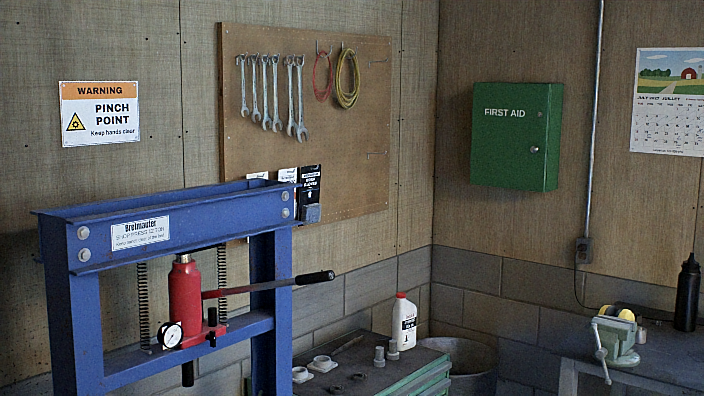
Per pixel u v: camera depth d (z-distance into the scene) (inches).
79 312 60.93
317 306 112.75
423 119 131.05
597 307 119.14
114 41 78.64
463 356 133.11
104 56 77.88
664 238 110.79
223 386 98.26
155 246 66.23
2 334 72.19
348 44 109.72
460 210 133.66
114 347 83.30
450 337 133.60
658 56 107.79
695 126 105.75
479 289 133.23
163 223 66.64
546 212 122.81
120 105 80.11
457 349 133.45
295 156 103.10
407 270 132.72
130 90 80.92
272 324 81.34
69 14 74.01
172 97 85.83
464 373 133.29
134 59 80.97
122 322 83.81
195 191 75.18
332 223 113.35
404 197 129.01
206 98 90.06
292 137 102.13
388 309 129.17
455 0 128.60
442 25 130.97
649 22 108.04
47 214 60.83
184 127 87.84
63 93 74.44
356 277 120.15
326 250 112.93
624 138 112.76
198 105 89.17
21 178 71.98
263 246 84.02
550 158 116.94
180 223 68.27
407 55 124.53
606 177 115.40
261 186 82.60
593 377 121.15
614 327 87.74
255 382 85.61
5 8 68.61
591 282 119.26
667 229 110.33
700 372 87.86
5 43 69.04
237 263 97.75
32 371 75.30
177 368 91.31
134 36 80.61
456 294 136.62
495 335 132.46
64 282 60.43
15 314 73.09
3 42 68.87
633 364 89.70
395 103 123.37
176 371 91.24
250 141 95.65
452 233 135.42
